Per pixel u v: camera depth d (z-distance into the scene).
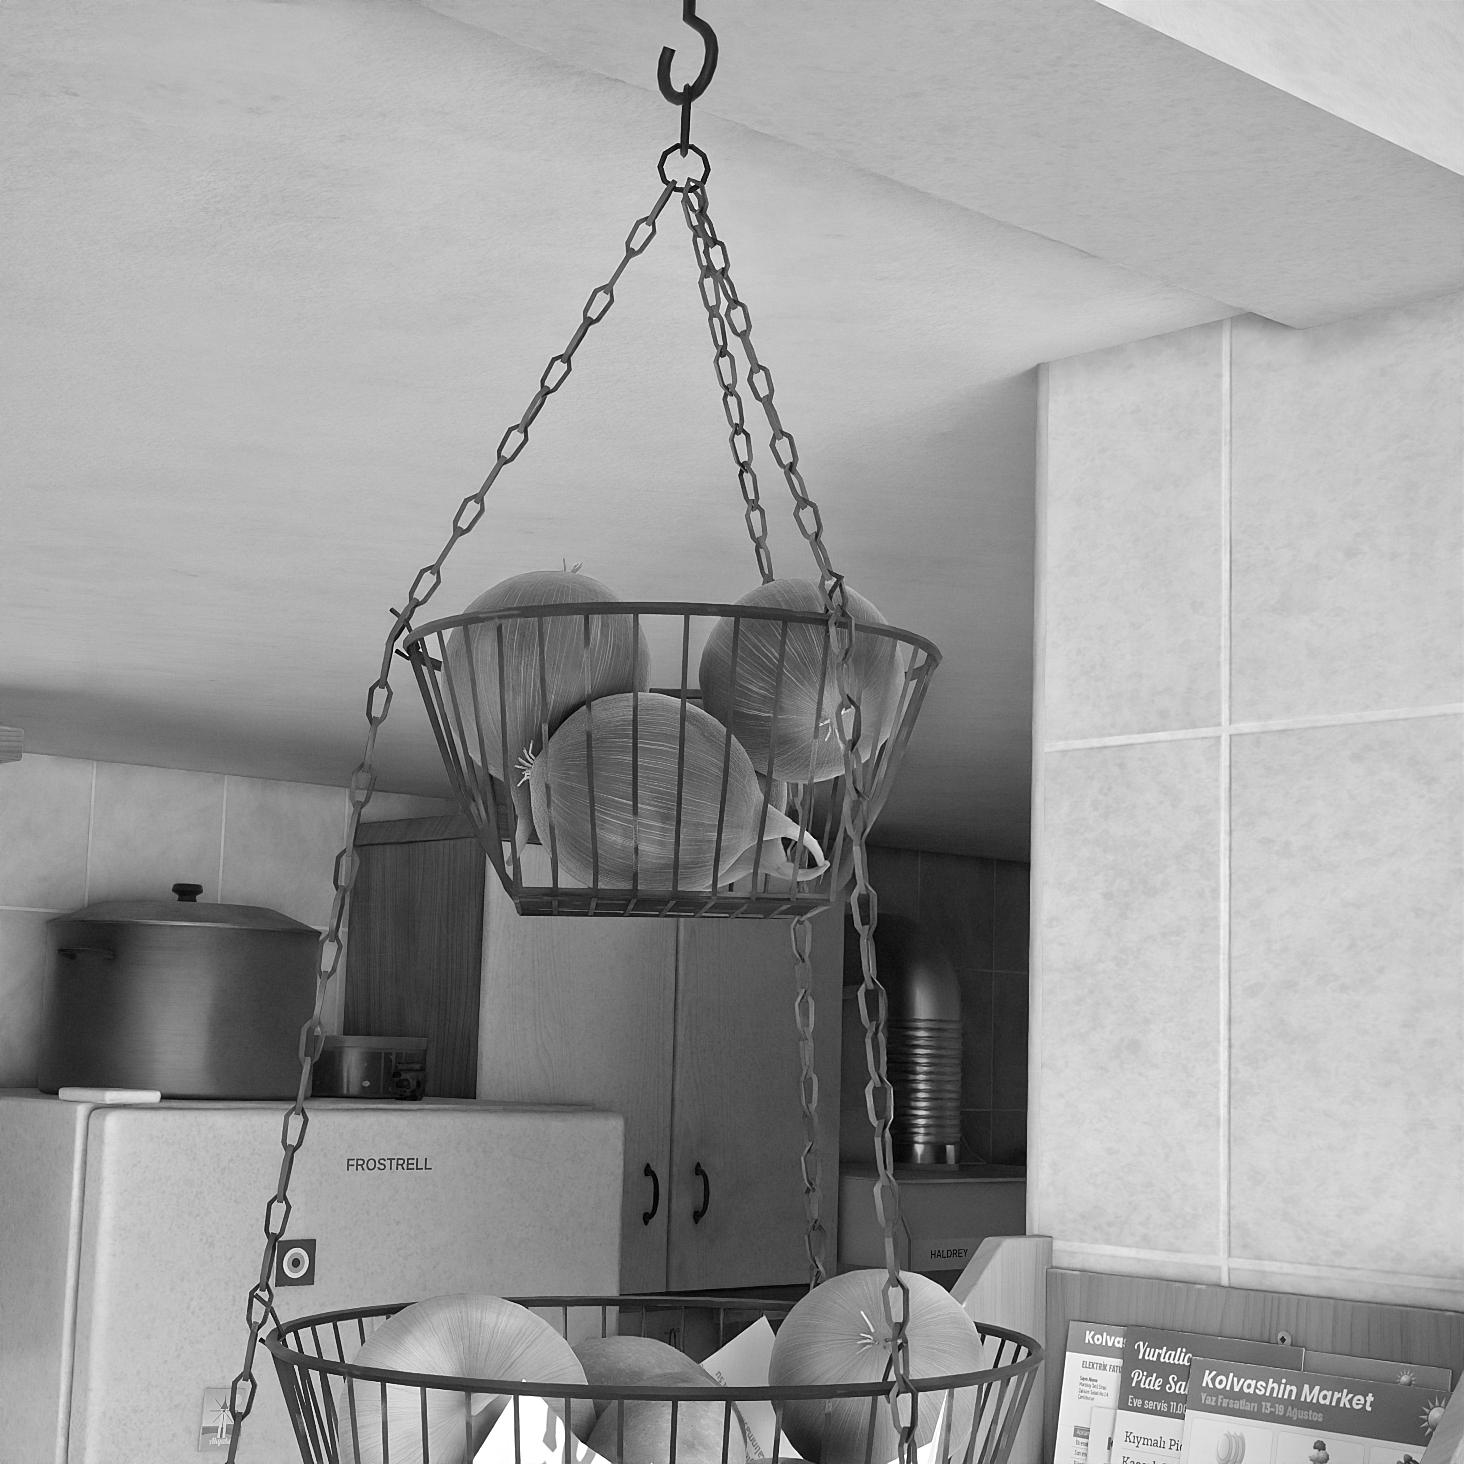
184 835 3.359
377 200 1.065
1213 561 1.188
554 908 0.766
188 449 1.526
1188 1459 1.116
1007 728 2.706
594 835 0.702
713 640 0.745
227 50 0.907
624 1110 3.420
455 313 1.226
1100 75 0.870
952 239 1.094
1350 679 1.122
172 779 3.354
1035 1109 1.232
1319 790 1.128
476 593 1.986
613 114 0.959
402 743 2.996
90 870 3.261
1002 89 0.885
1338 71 0.904
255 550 1.836
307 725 2.849
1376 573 1.118
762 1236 3.575
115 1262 2.522
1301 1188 1.112
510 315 1.227
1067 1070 1.221
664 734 0.713
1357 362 1.138
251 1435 2.612
